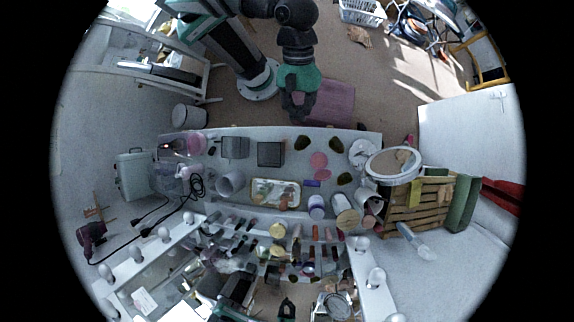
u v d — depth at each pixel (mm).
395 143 1088
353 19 855
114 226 256
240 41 701
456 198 319
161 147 563
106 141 372
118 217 329
